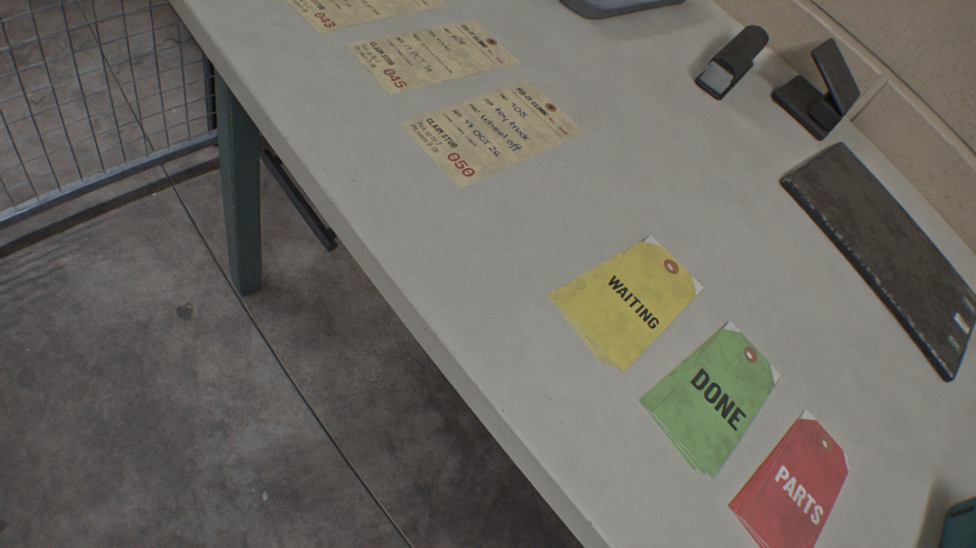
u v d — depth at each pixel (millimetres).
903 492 349
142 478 848
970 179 576
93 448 846
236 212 876
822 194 507
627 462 306
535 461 297
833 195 514
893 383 410
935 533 337
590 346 342
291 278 1144
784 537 302
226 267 1113
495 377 313
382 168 374
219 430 936
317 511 911
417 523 949
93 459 836
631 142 472
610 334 350
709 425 333
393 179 371
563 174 422
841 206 508
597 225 402
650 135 487
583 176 428
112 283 1016
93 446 848
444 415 1077
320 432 990
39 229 1023
